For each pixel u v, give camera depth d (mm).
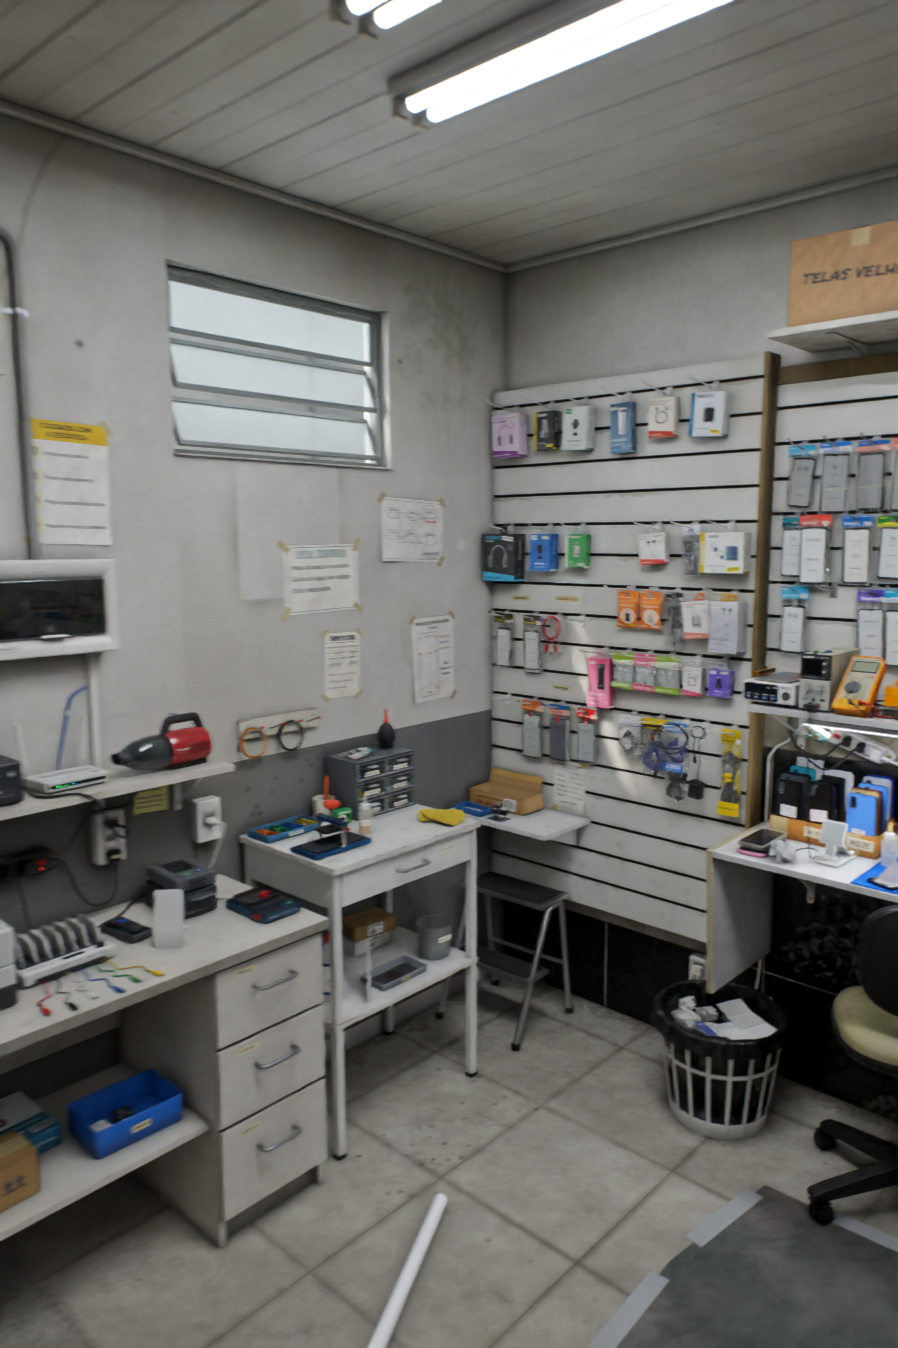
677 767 3048
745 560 2854
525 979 3267
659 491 3073
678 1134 2788
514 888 3439
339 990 2613
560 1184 2575
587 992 3580
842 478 2716
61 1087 2507
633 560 3165
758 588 2877
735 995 3001
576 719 3391
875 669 2498
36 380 2292
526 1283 2238
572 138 2369
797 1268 2284
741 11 1808
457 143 2395
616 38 1775
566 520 3331
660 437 3019
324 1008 2713
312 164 2527
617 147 2426
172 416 2562
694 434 2918
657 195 2764
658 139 2379
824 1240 2373
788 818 2787
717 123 2291
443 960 3016
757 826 2921
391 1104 2936
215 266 2616
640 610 3140
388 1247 2351
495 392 3509
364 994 2795
